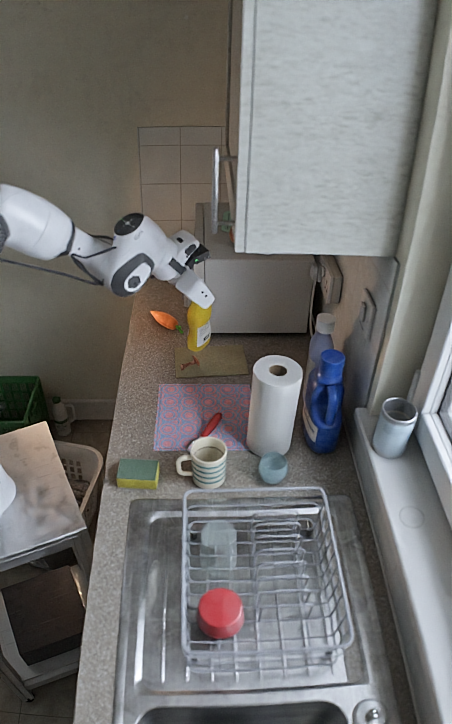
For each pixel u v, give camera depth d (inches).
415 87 31.77
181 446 52.00
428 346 40.63
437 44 29.26
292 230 38.49
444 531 37.70
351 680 34.39
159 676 34.62
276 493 47.86
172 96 67.93
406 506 39.59
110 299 88.37
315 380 49.46
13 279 84.72
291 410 47.89
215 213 38.64
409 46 29.99
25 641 59.52
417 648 33.63
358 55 30.46
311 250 39.59
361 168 35.53
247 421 54.94
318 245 39.34
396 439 41.91
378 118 33.20
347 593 40.03
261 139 34.05
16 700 61.70
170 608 38.94
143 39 62.60
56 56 63.03
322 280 58.63
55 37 61.34
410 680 34.02
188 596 38.74
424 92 31.97
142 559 42.00
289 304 63.84
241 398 57.66
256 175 35.70
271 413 47.38
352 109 32.81
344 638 34.03
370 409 47.45
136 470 47.77
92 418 104.64
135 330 67.06
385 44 29.95
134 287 45.34
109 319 90.88
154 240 44.48
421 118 33.24
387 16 28.76
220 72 66.10
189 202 77.96
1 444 53.23
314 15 28.81
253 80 31.47
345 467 50.41
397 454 43.10
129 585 40.03
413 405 42.27
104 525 44.51
